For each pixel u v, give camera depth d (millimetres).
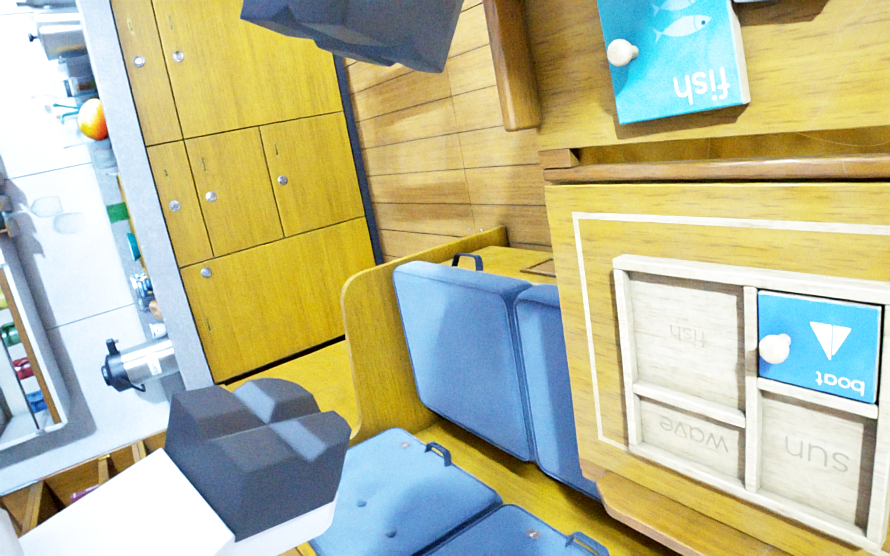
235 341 1997
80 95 1859
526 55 422
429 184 1943
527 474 1266
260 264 2030
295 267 2113
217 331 1955
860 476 298
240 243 1977
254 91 1949
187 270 1873
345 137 2183
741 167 317
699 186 344
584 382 492
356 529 1073
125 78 1674
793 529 351
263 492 56
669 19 315
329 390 1785
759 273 315
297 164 2077
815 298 287
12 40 1829
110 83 1649
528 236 1594
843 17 248
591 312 460
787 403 327
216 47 1851
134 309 2185
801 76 273
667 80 329
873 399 272
